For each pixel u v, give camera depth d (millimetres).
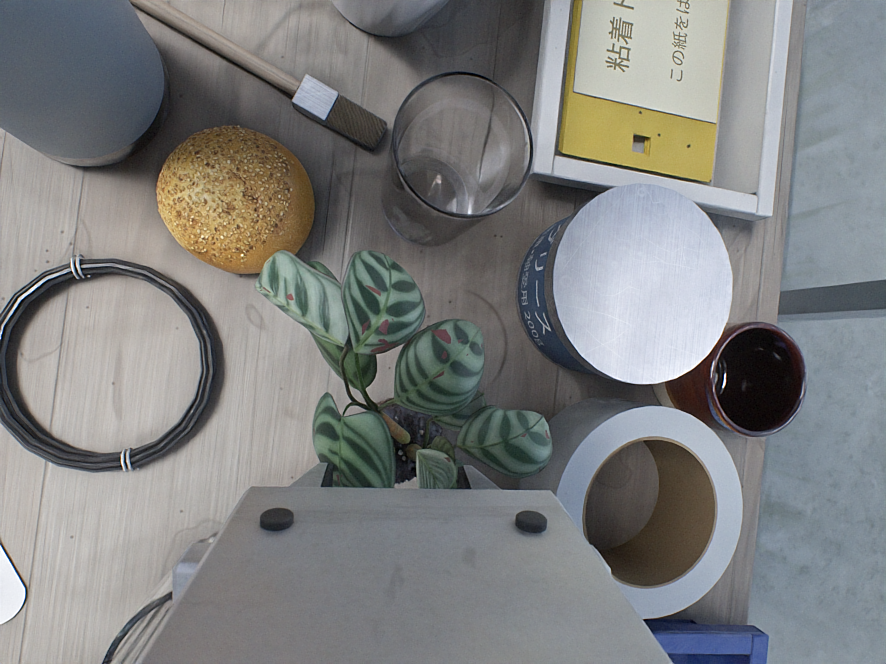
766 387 309
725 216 346
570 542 96
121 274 276
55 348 270
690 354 269
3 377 260
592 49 314
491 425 183
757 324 282
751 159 318
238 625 71
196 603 74
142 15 279
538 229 321
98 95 215
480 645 69
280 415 291
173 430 274
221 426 285
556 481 273
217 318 285
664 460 323
